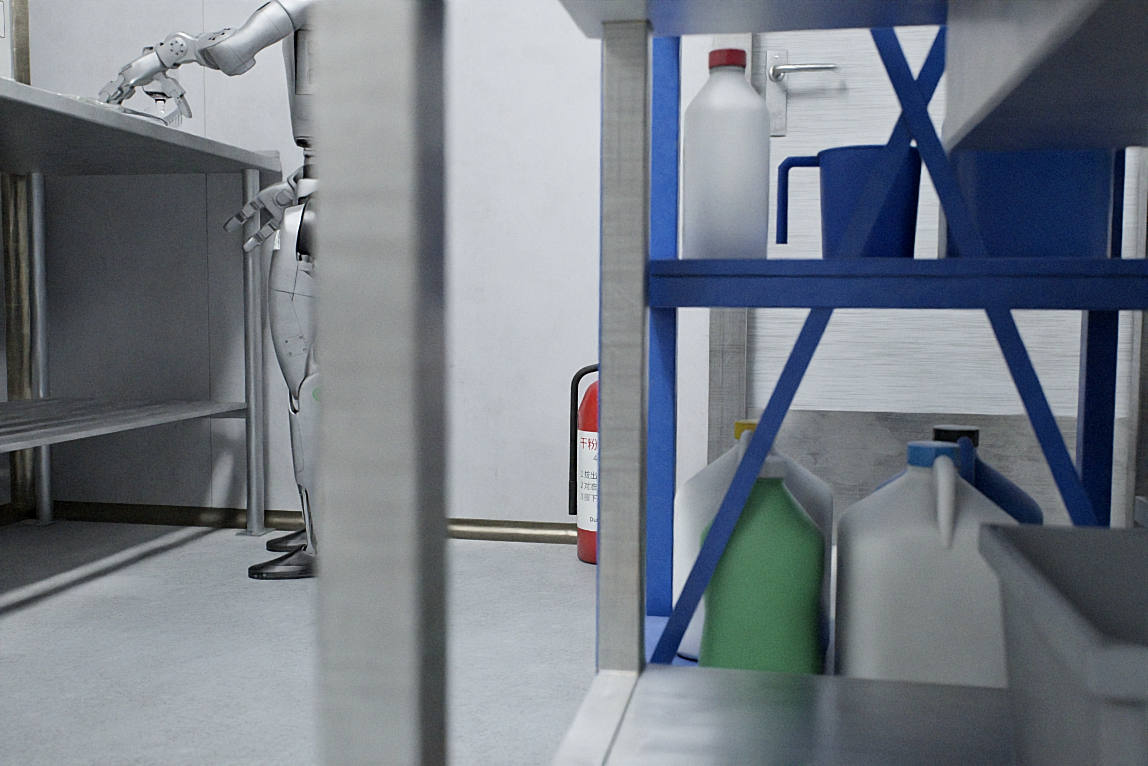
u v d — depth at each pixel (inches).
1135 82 21.47
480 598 77.88
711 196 42.56
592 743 32.13
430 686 15.31
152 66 81.81
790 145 93.74
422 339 14.67
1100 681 19.34
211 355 102.54
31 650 65.55
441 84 15.25
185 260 102.36
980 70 25.22
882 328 93.38
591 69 94.05
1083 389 52.40
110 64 102.38
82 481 106.01
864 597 40.51
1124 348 89.92
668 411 55.88
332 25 14.40
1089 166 45.99
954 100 29.17
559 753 31.40
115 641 67.40
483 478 98.44
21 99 65.39
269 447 102.10
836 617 43.70
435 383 15.25
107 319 104.29
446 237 15.61
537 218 95.85
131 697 57.83
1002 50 22.62
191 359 102.95
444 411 15.68
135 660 63.83
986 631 39.92
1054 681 23.88
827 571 49.26
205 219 101.69
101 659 63.97
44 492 102.87
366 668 14.96
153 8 101.18
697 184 42.90
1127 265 37.34
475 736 52.89
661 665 39.11
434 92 14.96
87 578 82.81
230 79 100.26
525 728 53.93
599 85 94.02
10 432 74.49
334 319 14.69
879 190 38.79
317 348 14.77
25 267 105.23
